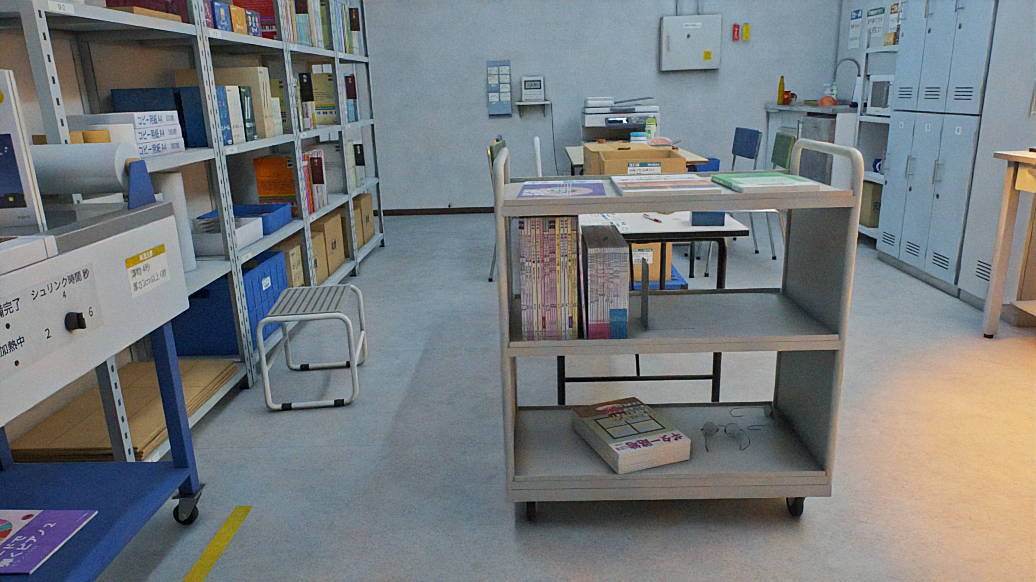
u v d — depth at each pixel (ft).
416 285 14.107
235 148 9.117
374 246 16.717
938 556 5.655
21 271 4.071
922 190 13.080
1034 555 5.630
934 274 12.751
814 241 6.035
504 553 5.867
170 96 8.642
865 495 6.514
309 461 7.448
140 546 6.119
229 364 8.933
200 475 7.242
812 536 5.954
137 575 5.745
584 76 20.962
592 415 6.653
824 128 16.757
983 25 11.192
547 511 6.430
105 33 8.252
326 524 6.345
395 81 21.118
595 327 5.709
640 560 5.725
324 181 13.091
